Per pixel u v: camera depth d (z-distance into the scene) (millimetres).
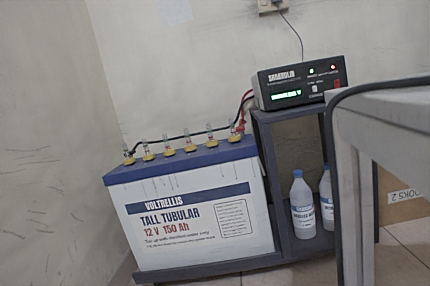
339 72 679
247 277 821
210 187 732
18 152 565
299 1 977
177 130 1139
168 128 1138
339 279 245
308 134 1122
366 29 993
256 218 753
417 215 875
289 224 943
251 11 996
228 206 745
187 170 724
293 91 699
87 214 781
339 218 225
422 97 110
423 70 1025
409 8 963
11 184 531
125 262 922
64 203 686
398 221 884
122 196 751
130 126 1142
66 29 840
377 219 710
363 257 307
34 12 701
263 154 1092
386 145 150
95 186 860
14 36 615
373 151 174
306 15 990
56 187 668
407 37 993
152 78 1083
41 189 613
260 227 761
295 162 1157
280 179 1182
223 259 796
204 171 720
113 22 1023
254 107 1101
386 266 707
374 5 966
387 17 976
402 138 128
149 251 799
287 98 705
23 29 648
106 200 912
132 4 1001
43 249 579
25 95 616
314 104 707
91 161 867
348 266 314
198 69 1067
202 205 747
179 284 856
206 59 1055
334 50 1023
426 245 745
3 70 566
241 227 762
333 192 220
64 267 630
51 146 679
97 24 1026
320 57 1033
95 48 1029
